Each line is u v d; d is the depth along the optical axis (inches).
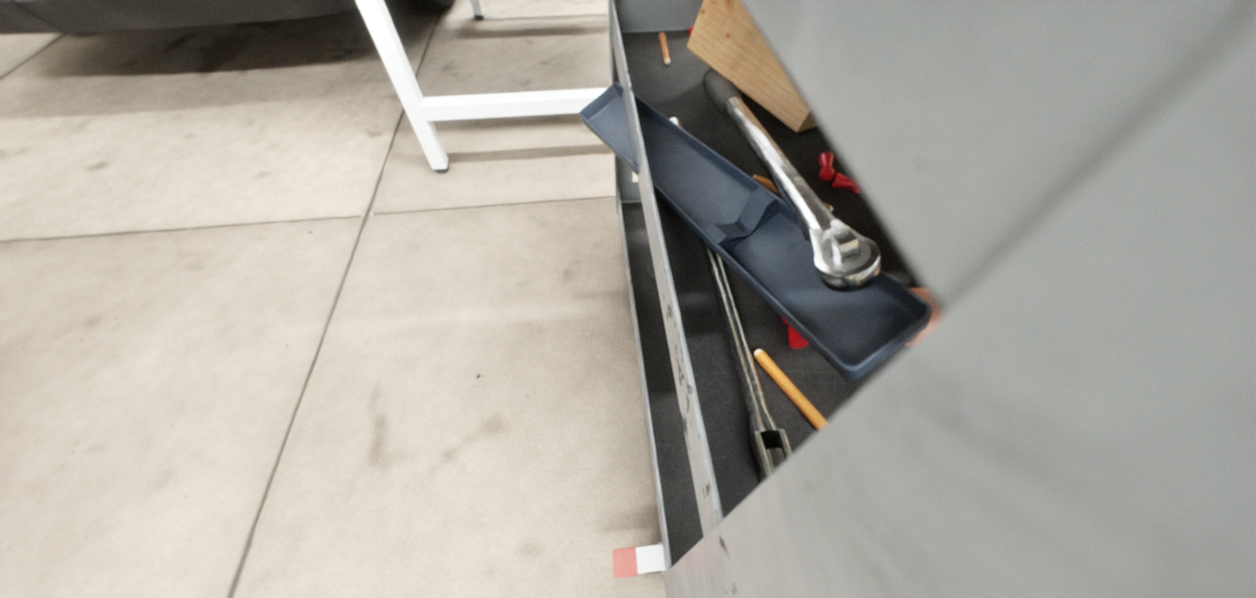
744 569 7.28
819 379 14.36
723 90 21.61
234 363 37.59
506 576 28.47
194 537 29.75
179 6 46.86
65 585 28.11
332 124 58.97
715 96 22.21
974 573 2.45
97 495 31.30
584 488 31.68
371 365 37.52
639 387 36.38
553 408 35.28
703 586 11.45
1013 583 2.21
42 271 43.60
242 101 62.30
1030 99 2.08
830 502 4.07
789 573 5.27
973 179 2.43
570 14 80.14
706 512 11.02
